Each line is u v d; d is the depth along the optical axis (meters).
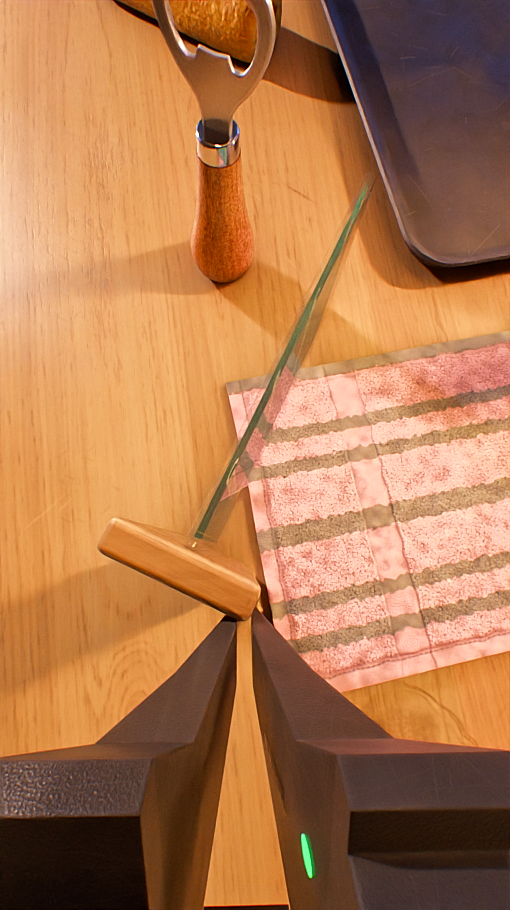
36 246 0.261
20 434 0.233
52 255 0.260
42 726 0.201
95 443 0.234
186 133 0.286
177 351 0.248
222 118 0.172
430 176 0.279
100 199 0.271
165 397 0.241
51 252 0.261
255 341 0.251
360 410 0.239
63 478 0.229
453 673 0.212
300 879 0.063
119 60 0.299
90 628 0.212
